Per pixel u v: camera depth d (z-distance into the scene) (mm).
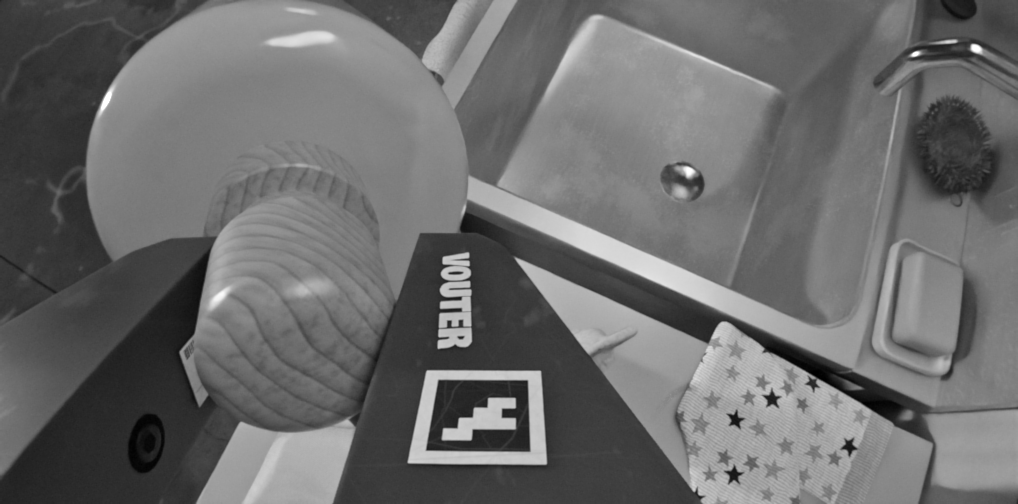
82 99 1412
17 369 63
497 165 798
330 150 114
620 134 867
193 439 84
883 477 427
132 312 74
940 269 446
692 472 423
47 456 54
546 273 475
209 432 1161
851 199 560
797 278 605
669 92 895
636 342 458
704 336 622
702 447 429
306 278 70
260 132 108
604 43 921
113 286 81
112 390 66
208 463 1140
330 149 115
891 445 436
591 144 860
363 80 111
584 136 864
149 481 72
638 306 628
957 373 432
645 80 901
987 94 535
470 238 93
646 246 810
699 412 433
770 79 896
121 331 70
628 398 444
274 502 395
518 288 78
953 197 509
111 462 65
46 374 62
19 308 1226
